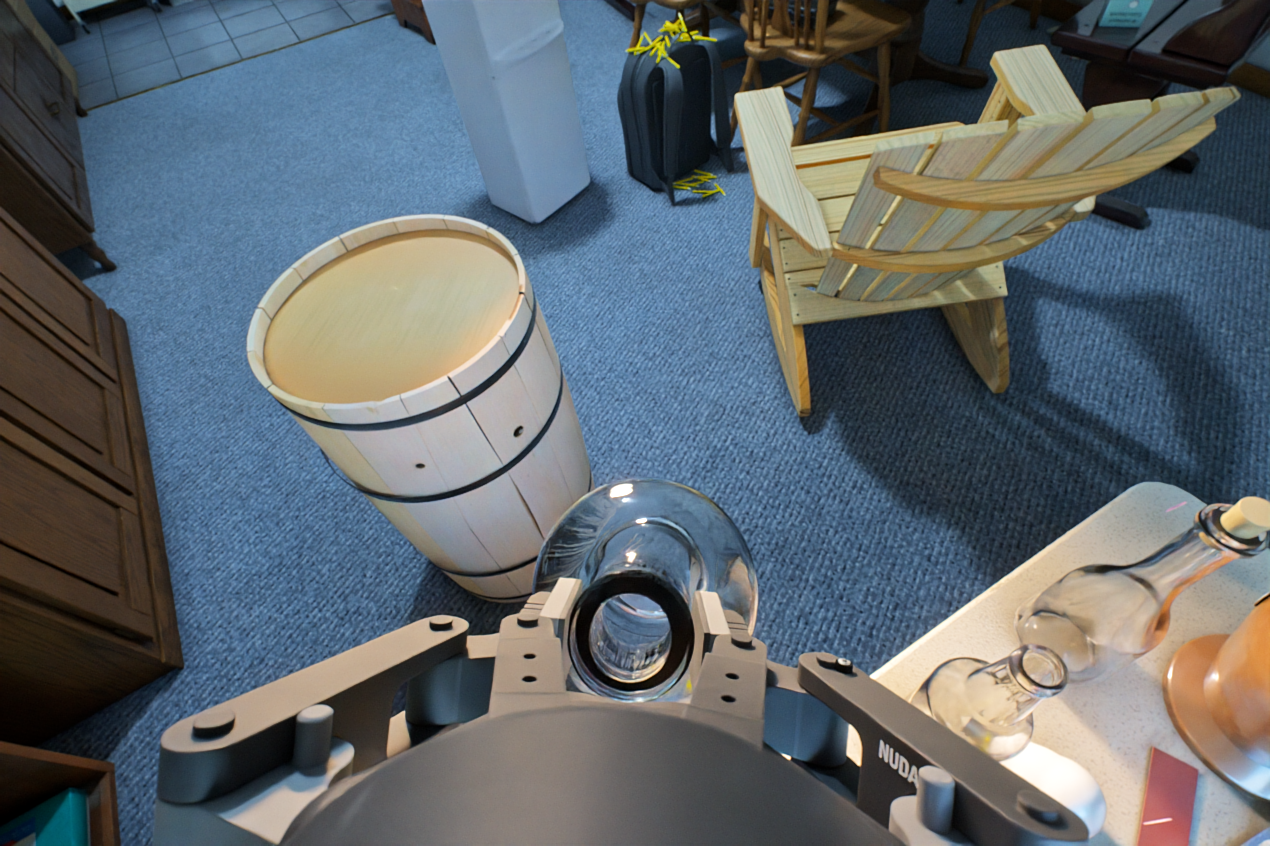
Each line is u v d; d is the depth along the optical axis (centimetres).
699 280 205.3
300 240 237.9
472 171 255.3
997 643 61.8
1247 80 232.9
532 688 10.1
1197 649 58.6
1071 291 186.2
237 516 168.2
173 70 332.4
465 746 5.2
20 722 131.8
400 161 264.1
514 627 14.0
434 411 86.3
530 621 14.1
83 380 170.4
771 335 187.9
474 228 104.3
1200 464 150.9
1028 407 164.4
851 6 206.9
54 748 138.4
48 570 122.8
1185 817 52.7
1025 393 167.0
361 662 11.7
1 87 218.9
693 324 193.8
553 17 193.7
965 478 154.2
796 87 268.2
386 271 102.6
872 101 238.2
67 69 328.9
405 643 12.7
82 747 138.0
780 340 177.0
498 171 221.6
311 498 169.3
